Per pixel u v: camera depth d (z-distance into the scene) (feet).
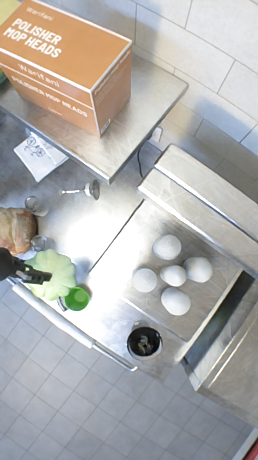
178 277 1.732
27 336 5.592
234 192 1.498
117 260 2.273
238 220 1.474
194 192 1.493
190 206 1.476
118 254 2.281
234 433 5.383
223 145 2.068
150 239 2.311
